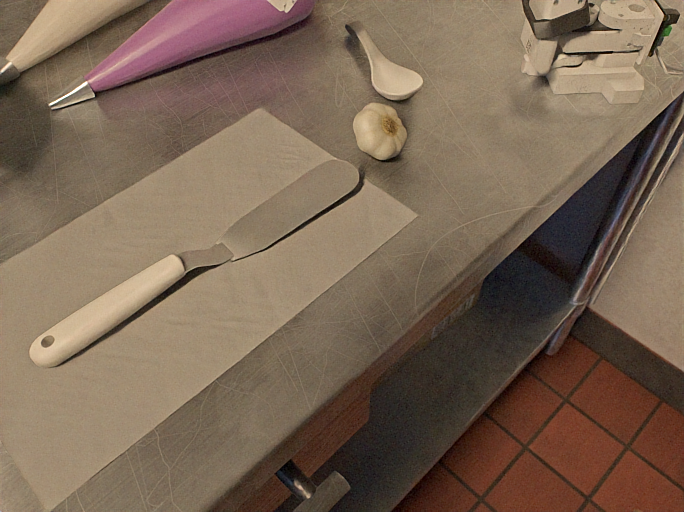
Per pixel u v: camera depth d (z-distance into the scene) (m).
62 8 0.629
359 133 0.528
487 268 0.505
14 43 0.663
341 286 0.468
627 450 1.308
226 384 0.420
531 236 1.402
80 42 0.663
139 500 0.373
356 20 0.684
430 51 0.648
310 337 0.441
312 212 0.500
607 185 1.170
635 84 0.588
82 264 0.481
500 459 1.299
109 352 0.434
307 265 0.479
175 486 0.378
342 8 0.699
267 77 0.623
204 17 0.603
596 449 1.310
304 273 0.474
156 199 0.522
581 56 0.586
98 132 0.575
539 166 0.544
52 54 0.639
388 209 0.513
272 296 0.462
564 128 0.574
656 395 1.383
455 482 1.271
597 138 0.565
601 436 1.327
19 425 0.402
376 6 0.701
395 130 0.533
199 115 0.588
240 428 0.401
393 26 0.676
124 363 0.429
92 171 0.544
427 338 1.186
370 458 1.079
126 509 0.370
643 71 0.626
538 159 0.549
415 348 1.172
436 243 0.492
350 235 0.497
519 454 1.305
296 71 0.629
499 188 0.528
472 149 0.557
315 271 0.475
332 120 0.583
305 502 0.457
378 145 0.524
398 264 0.480
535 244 1.407
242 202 0.519
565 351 1.452
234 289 0.466
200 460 0.388
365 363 0.430
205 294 0.463
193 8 0.601
